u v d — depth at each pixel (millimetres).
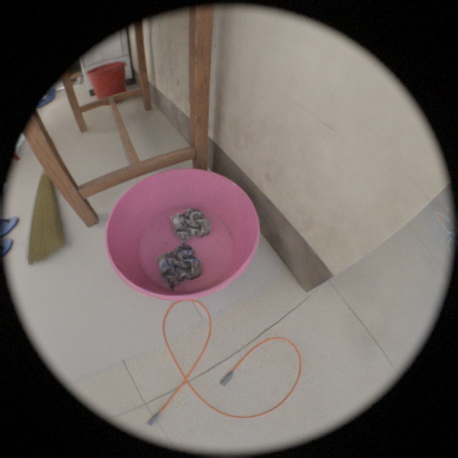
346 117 246
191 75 428
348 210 319
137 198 545
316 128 304
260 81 355
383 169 231
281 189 464
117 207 483
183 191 626
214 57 432
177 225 584
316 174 352
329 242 393
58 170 393
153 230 614
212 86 511
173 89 773
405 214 224
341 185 312
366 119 220
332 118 267
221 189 594
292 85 297
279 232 549
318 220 398
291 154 386
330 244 392
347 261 365
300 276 541
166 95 886
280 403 372
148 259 558
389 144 207
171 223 636
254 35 293
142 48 764
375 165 241
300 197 418
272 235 589
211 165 769
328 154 308
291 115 336
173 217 580
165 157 587
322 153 318
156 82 941
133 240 547
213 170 772
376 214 271
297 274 551
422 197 192
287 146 385
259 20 259
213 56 433
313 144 326
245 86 400
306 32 211
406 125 173
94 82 980
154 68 873
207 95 479
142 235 593
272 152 434
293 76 284
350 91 217
